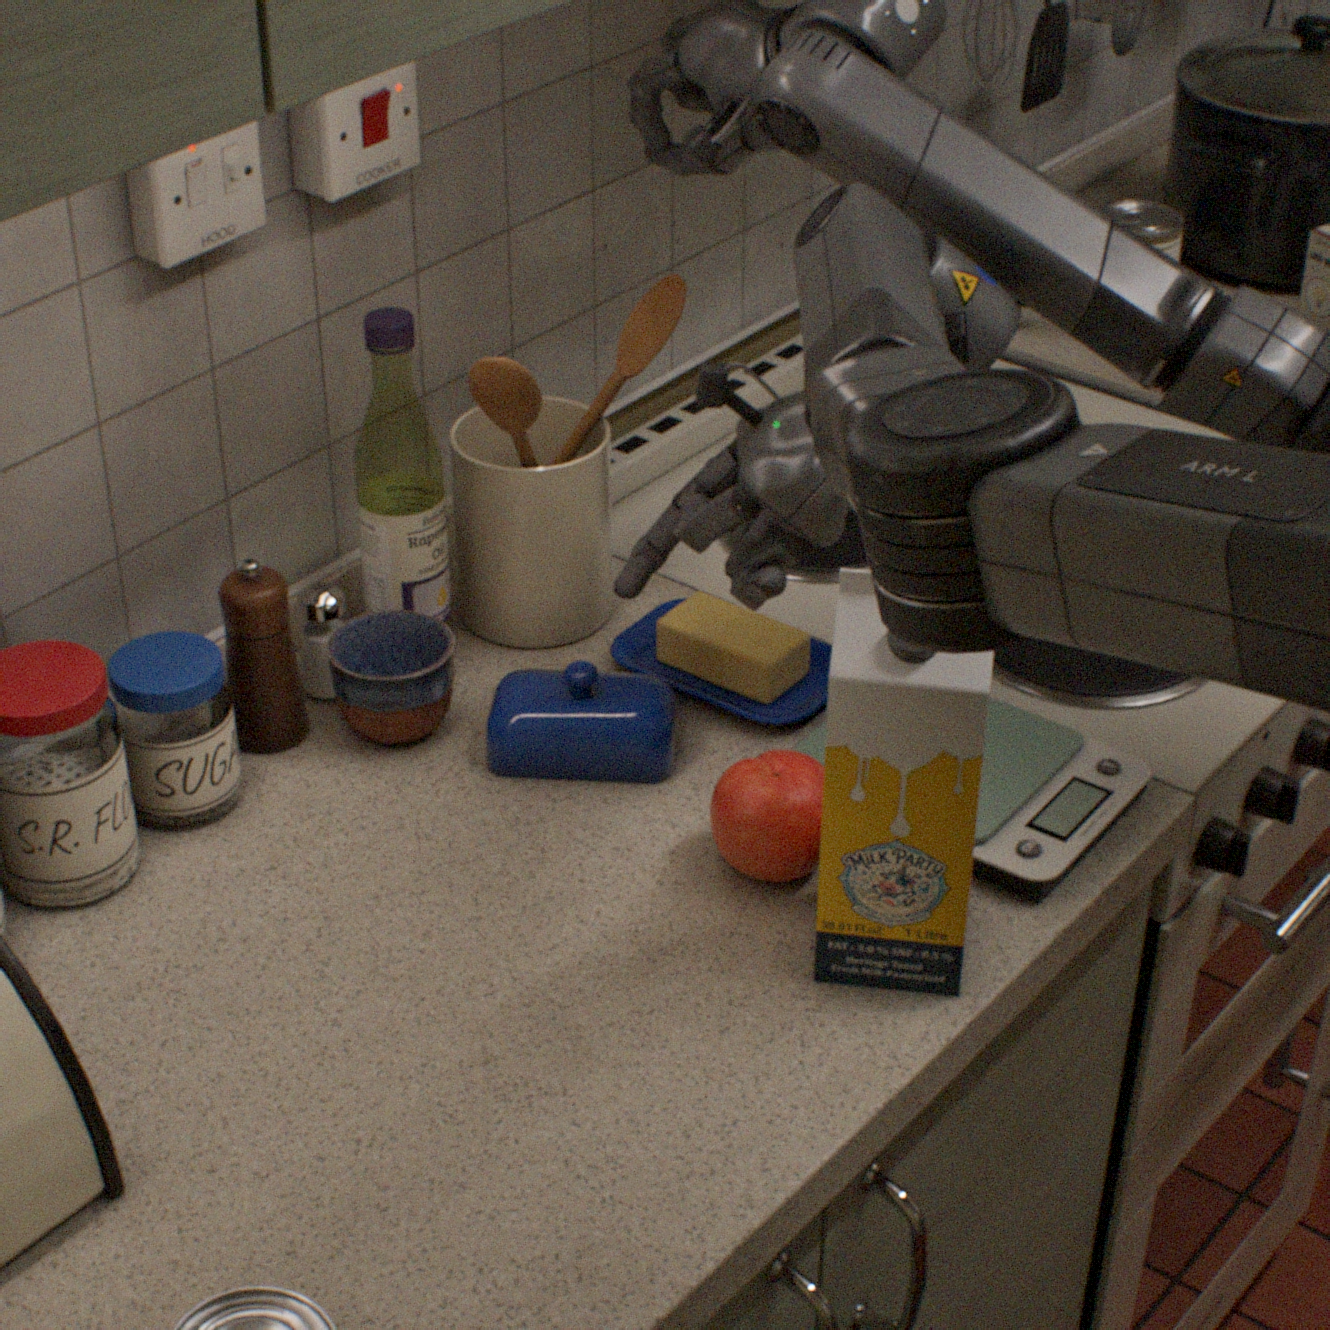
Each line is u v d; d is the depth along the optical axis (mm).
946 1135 1482
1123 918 1598
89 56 993
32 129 984
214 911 1479
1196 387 1419
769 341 2108
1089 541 945
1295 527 868
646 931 1458
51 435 1469
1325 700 885
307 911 1478
